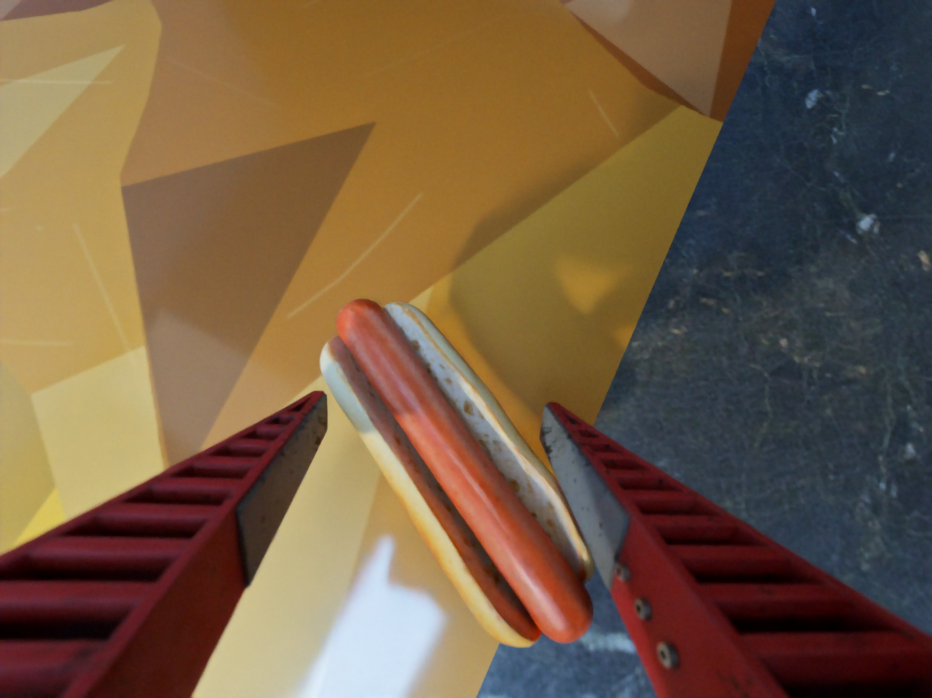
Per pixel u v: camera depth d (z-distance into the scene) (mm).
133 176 248
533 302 221
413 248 232
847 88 270
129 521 69
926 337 216
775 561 72
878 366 211
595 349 213
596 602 179
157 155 253
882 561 183
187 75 274
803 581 70
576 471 108
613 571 86
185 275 227
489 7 293
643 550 76
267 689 168
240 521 75
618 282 225
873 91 269
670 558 69
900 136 258
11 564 58
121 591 54
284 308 221
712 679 57
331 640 173
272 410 204
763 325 218
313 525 187
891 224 238
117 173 249
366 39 284
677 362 212
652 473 98
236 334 216
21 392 207
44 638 54
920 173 249
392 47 281
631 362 212
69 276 227
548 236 234
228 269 228
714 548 73
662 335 217
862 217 239
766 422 202
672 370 211
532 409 203
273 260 230
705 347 215
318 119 262
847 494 192
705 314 221
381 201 242
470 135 257
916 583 180
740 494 192
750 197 244
